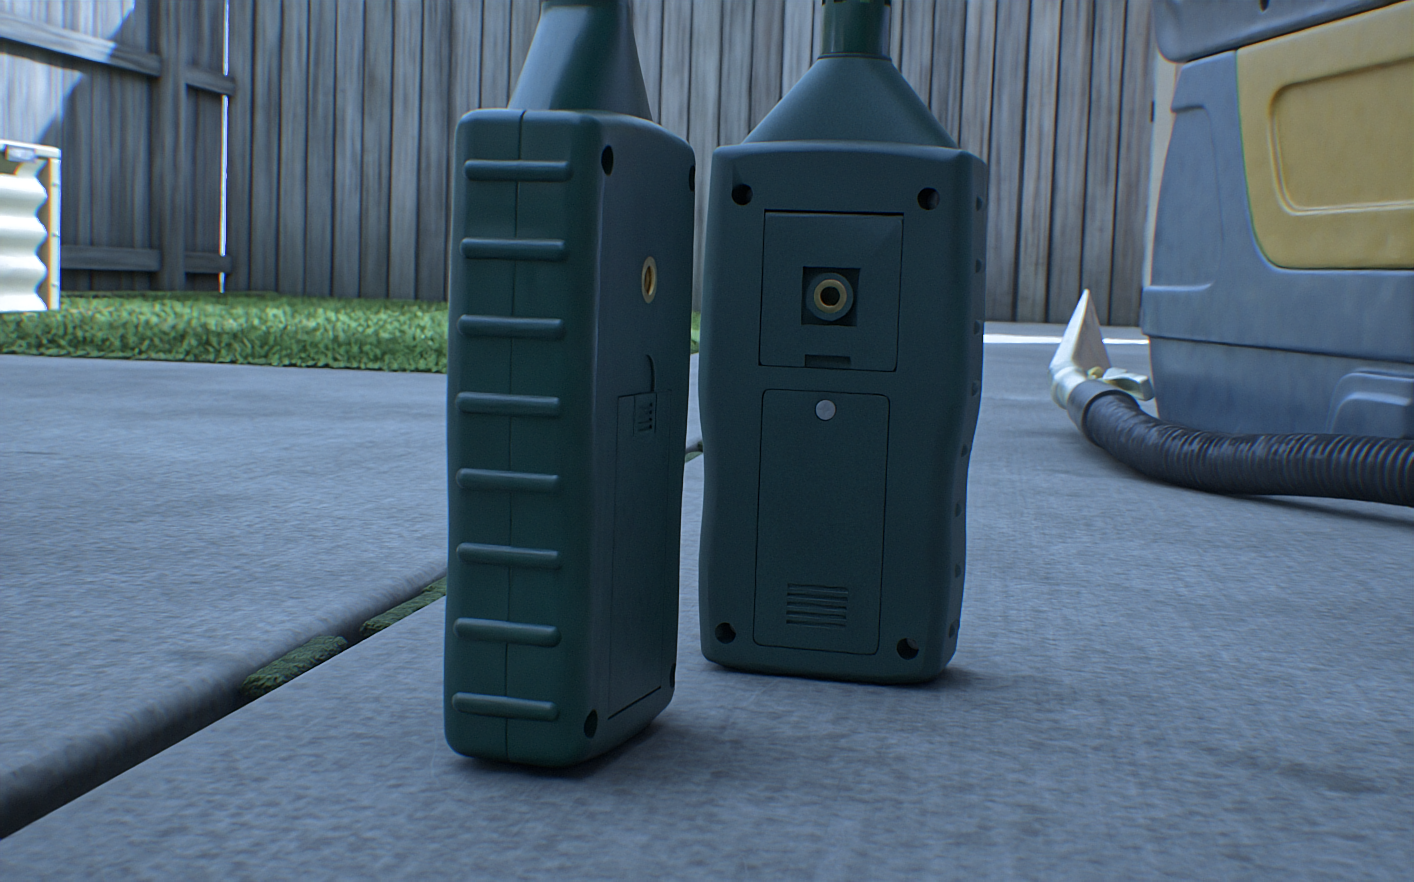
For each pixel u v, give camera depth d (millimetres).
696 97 6837
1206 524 864
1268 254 1145
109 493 829
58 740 402
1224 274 1210
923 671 481
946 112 6709
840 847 345
